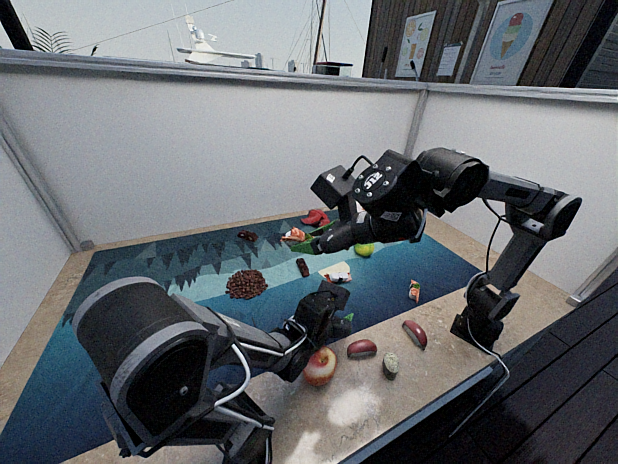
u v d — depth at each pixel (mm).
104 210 848
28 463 403
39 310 648
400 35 3239
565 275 815
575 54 1860
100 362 149
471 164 269
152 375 145
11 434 432
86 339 161
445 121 1096
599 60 1929
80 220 833
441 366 578
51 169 734
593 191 721
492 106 916
